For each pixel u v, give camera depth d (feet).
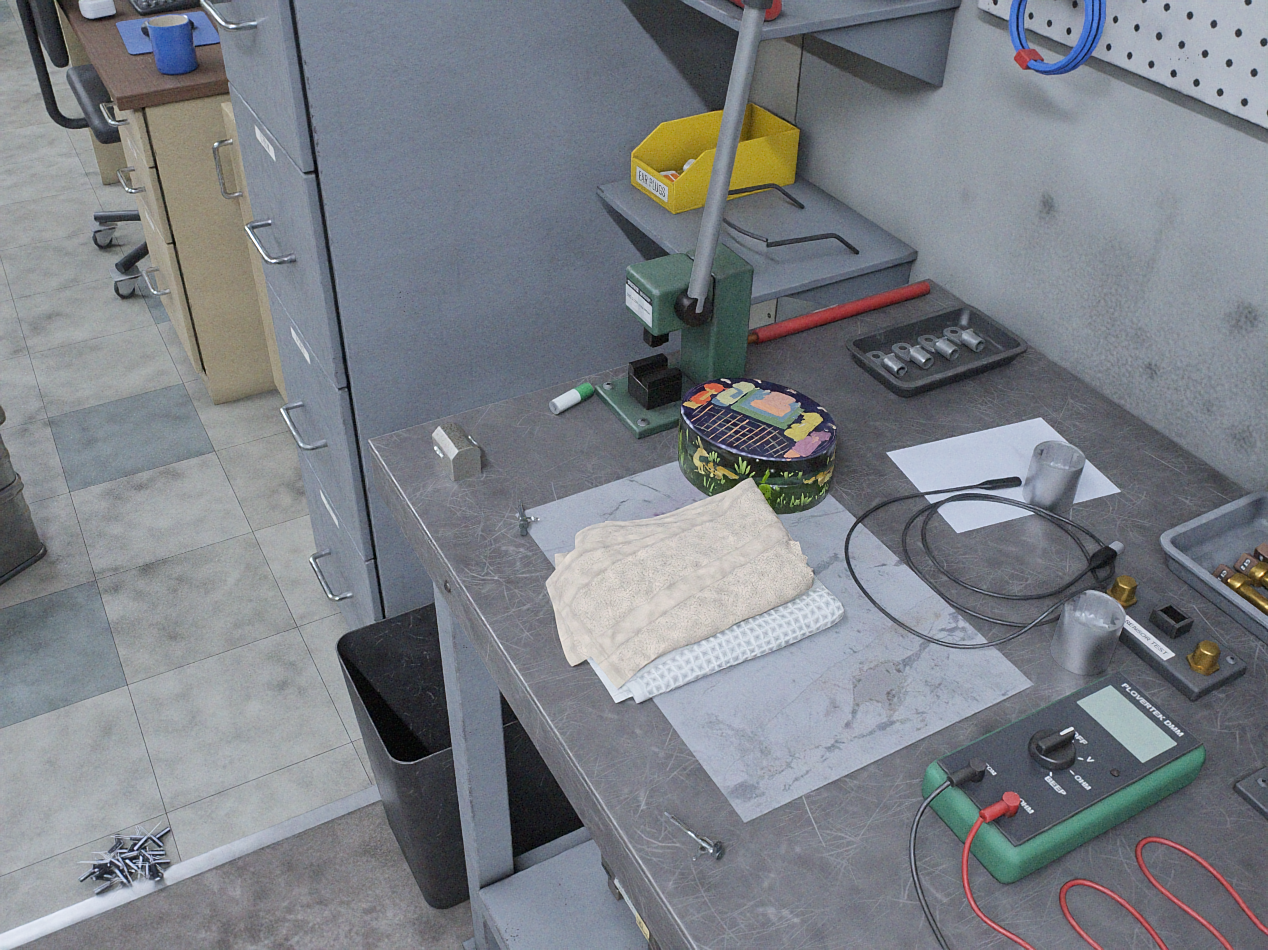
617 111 5.250
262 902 5.850
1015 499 3.669
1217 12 3.296
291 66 4.508
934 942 2.509
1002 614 3.278
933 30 4.244
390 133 4.797
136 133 7.992
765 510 3.282
